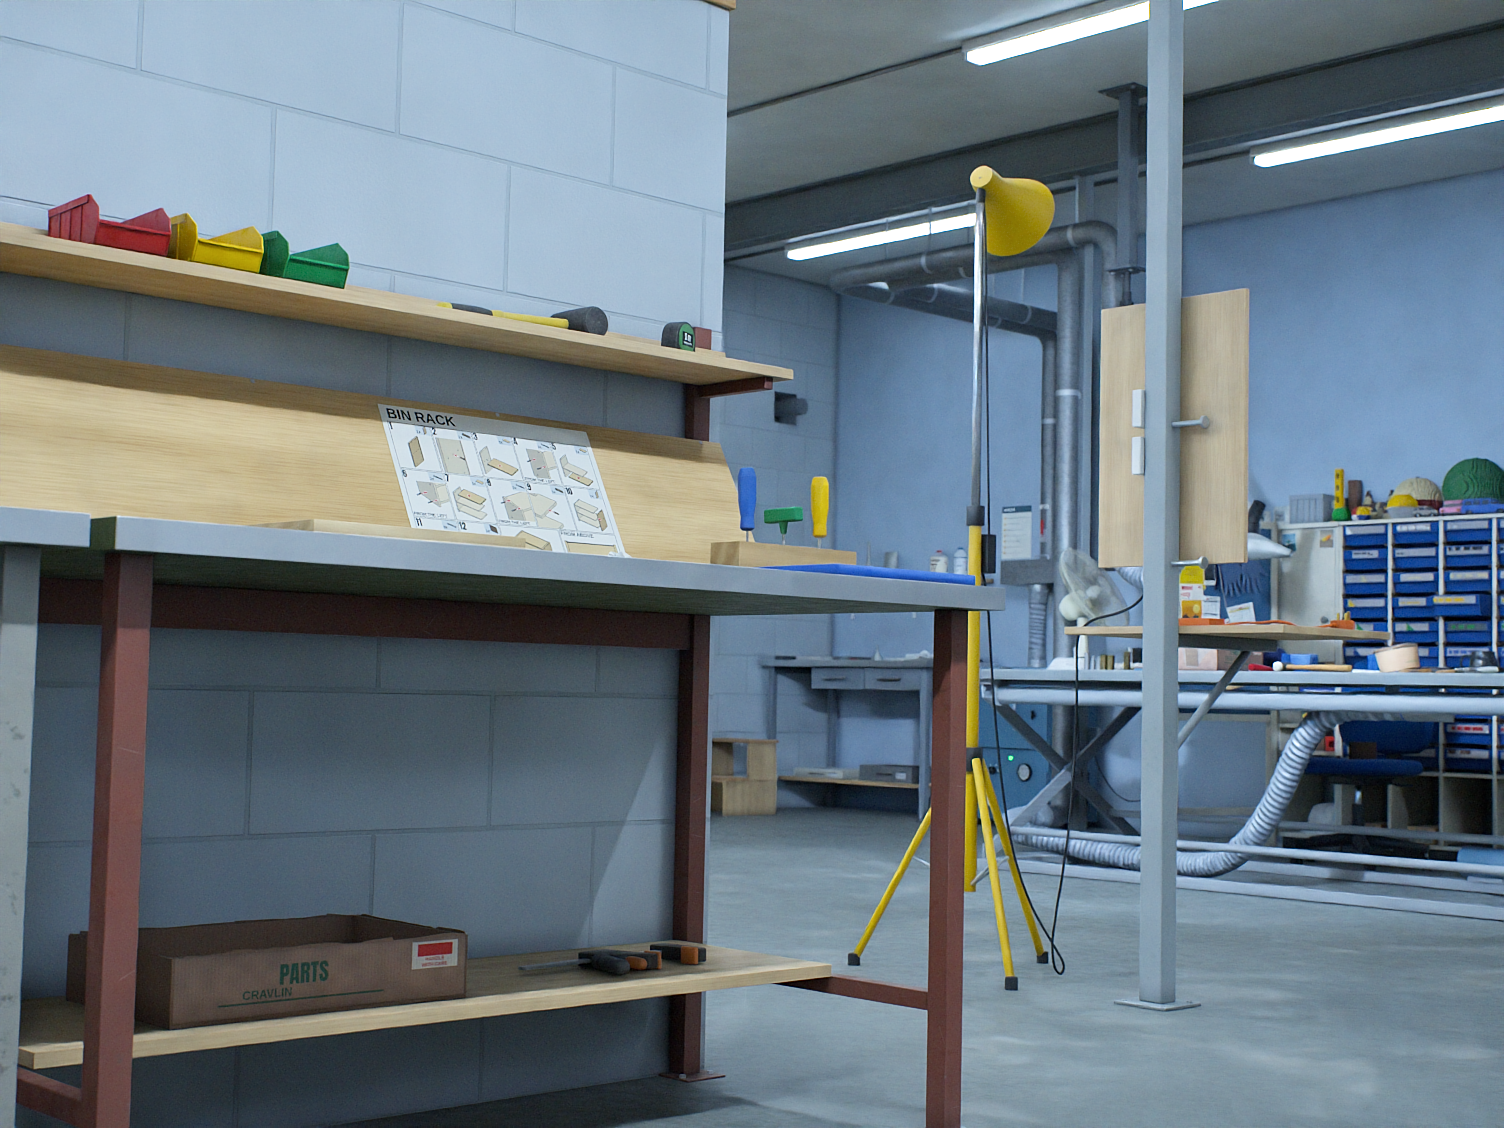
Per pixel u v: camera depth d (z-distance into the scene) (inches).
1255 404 402.97
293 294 113.57
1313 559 373.30
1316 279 394.67
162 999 101.23
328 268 114.98
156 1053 97.92
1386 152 359.10
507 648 132.99
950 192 366.04
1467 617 354.83
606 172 140.23
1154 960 177.81
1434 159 362.99
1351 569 368.50
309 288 113.80
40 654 110.93
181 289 112.84
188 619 115.70
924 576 121.72
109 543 85.23
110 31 114.98
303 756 122.13
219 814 118.13
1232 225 409.50
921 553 465.41
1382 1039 162.87
